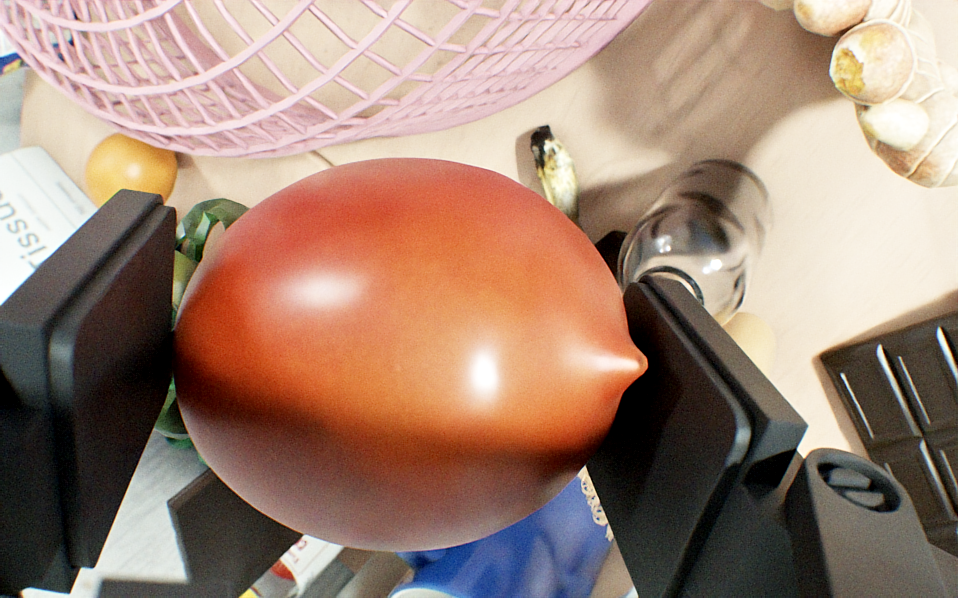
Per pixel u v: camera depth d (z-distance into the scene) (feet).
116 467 0.244
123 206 0.261
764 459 0.233
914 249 0.751
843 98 0.722
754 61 0.750
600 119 0.863
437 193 0.267
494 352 0.242
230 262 0.275
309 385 0.247
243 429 0.263
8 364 0.177
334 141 0.707
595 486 0.340
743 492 0.233
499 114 0.923
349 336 0.244
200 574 0.775
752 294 0.868
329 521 0.270
